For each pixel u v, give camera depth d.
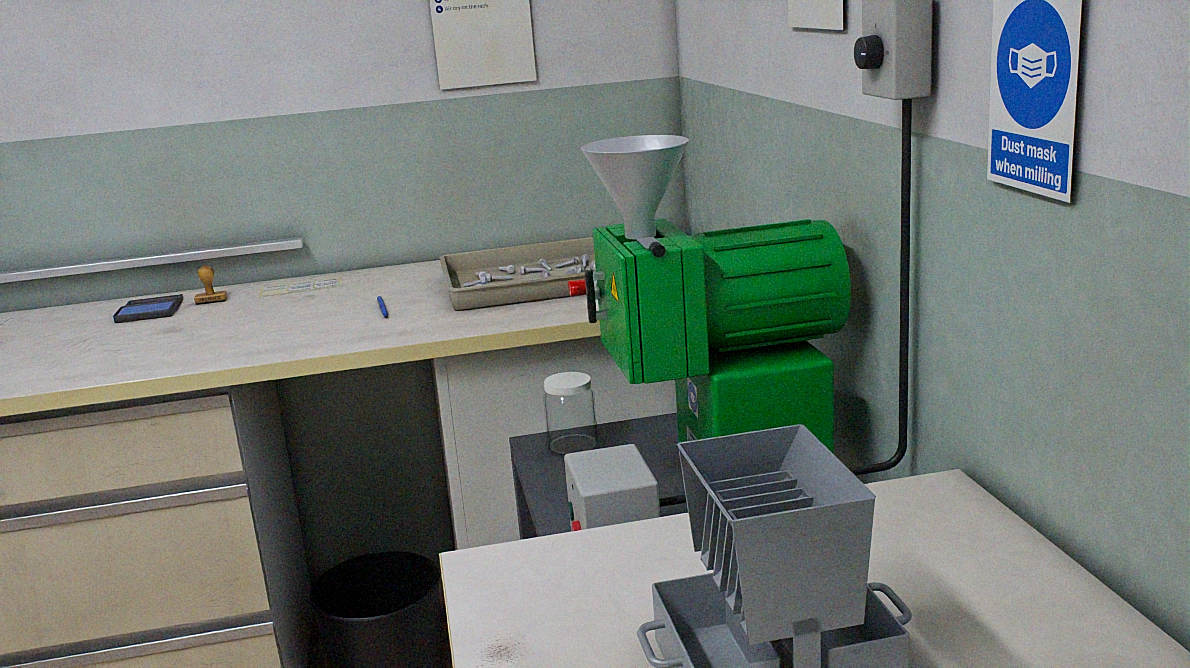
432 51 2.291
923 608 1.057
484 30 2.290
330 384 2.459
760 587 0.866
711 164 2.247
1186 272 0.918
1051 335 1.125
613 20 2.343
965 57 1.219
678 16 2.344
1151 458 0.994
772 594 0.870
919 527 1.208
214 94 2.236
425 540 2.614
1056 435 1.140
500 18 2.289
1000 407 1.243
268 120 2.270
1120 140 0.978
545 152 2.398
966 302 1.288
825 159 1.651
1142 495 1.014
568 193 2.434
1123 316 1.007
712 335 1.507
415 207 2.379
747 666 0.893
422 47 2.285
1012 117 1.126
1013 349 1.200
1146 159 0.948
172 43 2.193
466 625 1.093
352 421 2.494
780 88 1.799
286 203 2.326
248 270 2.351
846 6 1.507
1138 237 0.972
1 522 1.822
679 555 1.192
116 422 1.813
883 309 1.518
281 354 1.840
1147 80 0.934
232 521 1.902
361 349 1.831
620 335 1.498
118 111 2.211
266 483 2.103
